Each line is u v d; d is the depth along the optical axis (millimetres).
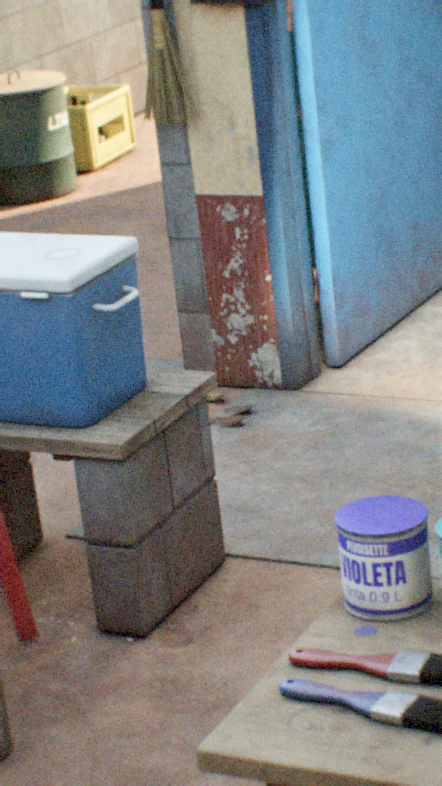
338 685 2243
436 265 6018
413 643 2319
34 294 3926
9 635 4174
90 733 3745
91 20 8650
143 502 4033
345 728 2151
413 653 2263
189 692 3855
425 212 5914
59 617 4229
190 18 5116
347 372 5468
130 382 4147
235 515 4622
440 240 6030
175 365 5679
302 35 5175
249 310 5354
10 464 4462
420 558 2370
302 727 2163
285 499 4679
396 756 2085
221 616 4152
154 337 5968
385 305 5716
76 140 8061
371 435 5006
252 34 5052
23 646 4118
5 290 3972
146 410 4081
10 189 7684
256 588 4260
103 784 3566
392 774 2053
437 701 2154
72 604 4283
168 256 6792
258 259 5283
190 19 5117
